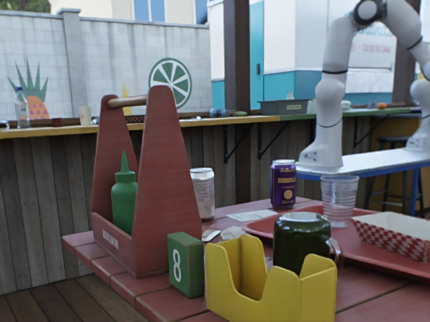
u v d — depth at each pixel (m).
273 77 6.190
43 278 2.608
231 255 0.577
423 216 3.383
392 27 1.740
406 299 0.571
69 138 2.524
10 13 7.053
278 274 0.448
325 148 1.907
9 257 2.480
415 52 1.823
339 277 0.655
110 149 0.875
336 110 1.855
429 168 3.689
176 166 0.674
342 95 1.884
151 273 0.694
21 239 2.496
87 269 2.743
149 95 0.631
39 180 2.484
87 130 2.164
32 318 2.196
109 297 2.407
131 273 0.701
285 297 0.445
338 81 1.816
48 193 2.524
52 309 2.289
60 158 2.519
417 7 3.878
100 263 0.767
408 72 3.992
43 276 2.605
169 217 0.687
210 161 3.063
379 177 3.869
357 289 0.609
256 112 3.165
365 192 4.028
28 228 2.504
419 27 1.715
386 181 3.525
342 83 1.878
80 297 2.424
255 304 0.487
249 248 0.568
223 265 0.525
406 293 0.589
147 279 0.682
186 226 0.705
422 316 0.524
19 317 2.213
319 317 0.457
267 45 6.181
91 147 2.602
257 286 0.568
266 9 6.080
